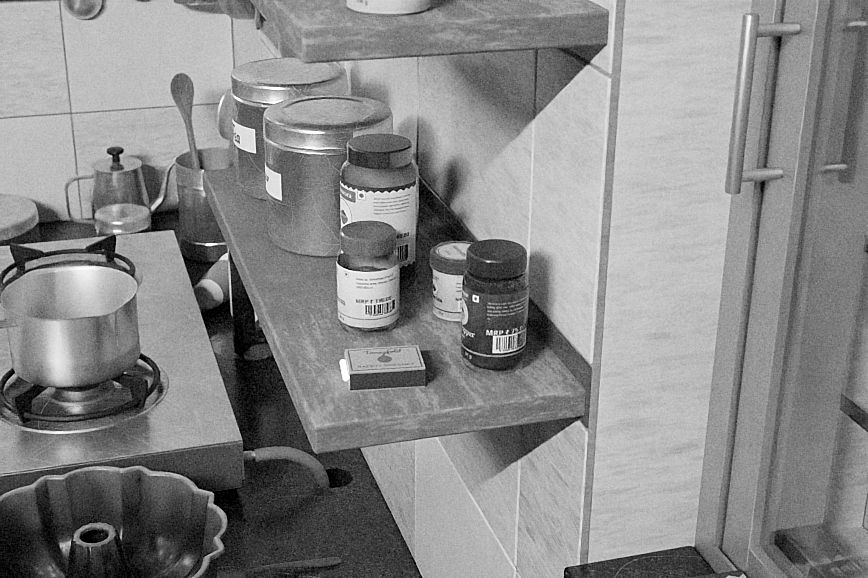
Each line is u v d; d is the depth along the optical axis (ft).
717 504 3.074
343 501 5.115
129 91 7.701
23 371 5.095
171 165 7.636
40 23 7.412
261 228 3.879
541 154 3.081
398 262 3.223
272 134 3.601
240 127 4.053
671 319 2.940
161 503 4.709
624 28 2.633
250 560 4.754
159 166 7.926
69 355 5.012
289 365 3.069
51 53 7.493
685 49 2.690
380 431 2.858
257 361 6.211
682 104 2.737
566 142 2.924
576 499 3.102
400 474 4.813
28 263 6.554
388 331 3.241
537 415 2.960
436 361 3.093
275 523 4.972
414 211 3.392
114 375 5.138
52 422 5.098
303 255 3.689
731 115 2.781
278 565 4.670
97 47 7.552
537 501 3.374
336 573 4.687
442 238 3.819
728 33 2.704
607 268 2.841
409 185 3.345
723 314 2.947
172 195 8.019
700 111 2.756
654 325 2.933
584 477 3.048
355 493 5.169
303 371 3.040
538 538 3.397
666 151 2.770
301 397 2.930
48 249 6.741
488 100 3.410
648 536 3.167
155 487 4.692
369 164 3.308
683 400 3.038
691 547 3.195
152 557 4.704
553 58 2.945
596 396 2.963
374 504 5.098
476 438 3.833
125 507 4.732
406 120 4.204
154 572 4.654
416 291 3.467
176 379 5.443
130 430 5.054
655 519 3.152
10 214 7.300
